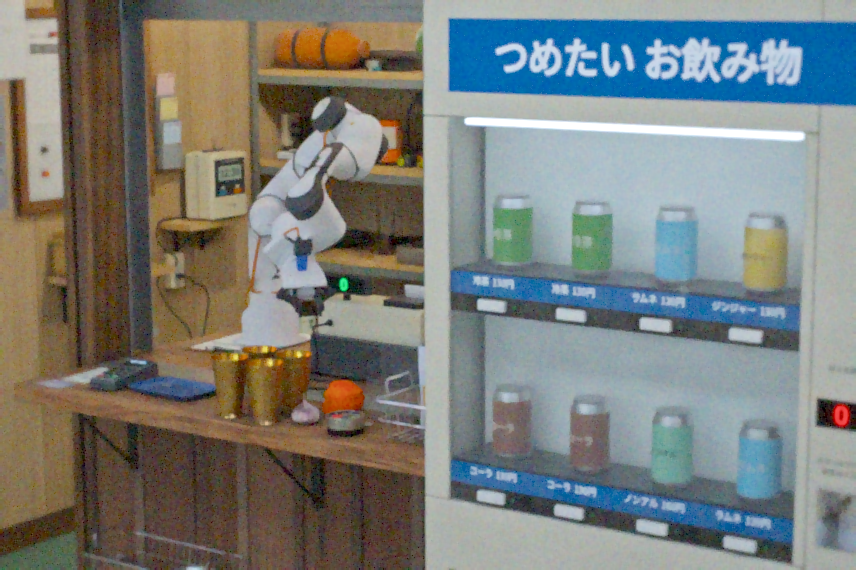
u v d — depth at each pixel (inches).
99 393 162.66
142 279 180.94
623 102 106.08
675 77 103.86
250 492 166.61
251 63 258.32
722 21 101.66
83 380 168.01
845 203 98.97
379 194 270.69
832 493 101.73
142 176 178.92
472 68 111.87
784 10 99.44
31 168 225.30
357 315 167.63
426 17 113.36
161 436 172.30
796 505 103.27
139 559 176.13
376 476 157.64
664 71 104.21
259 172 260.35
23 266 226.62
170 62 245.61
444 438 117.20
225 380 152.11
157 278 246.08
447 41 112.69
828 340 100.69
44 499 233.42
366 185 271.88
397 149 251.74
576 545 112.41
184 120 249.04
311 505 161.86
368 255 256.61
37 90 224.91
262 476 165.45
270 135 264.94
